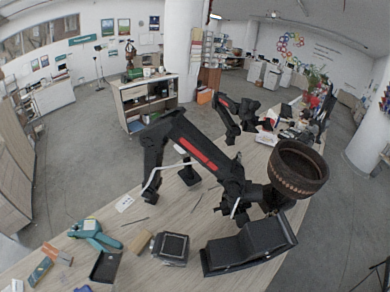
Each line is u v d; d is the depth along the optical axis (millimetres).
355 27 2902
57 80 3029
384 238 1140
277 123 1196
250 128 663
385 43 2244
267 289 980
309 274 1043
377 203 1695
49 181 1493
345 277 913
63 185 1515
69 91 3240
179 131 329
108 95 4027
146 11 5165
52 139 2197
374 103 1777
